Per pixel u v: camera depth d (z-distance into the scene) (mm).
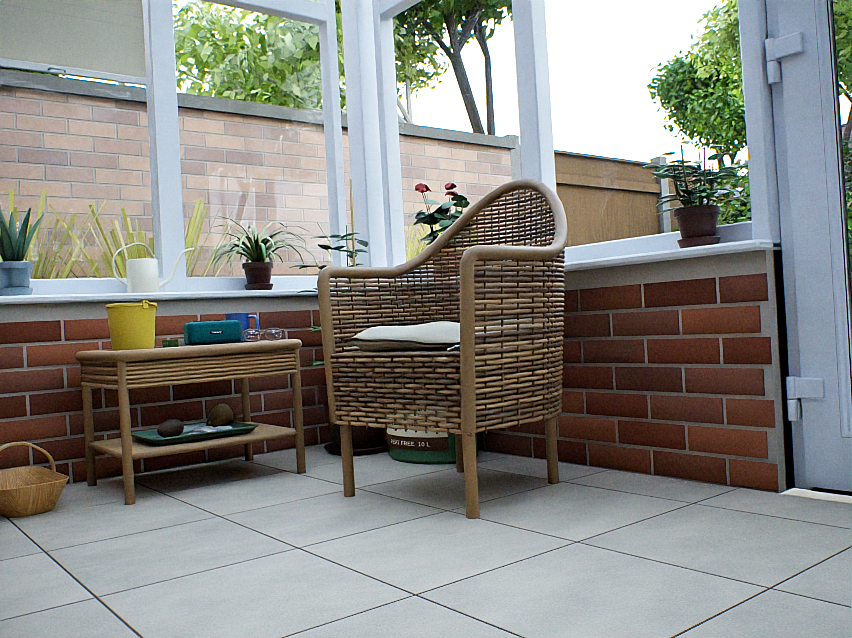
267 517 1882
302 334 2979
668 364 2056
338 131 3245
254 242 2883
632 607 1179
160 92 2787
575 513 1757
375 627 1159
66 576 1488
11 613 1295
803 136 1806
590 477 2131
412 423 1865
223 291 2767
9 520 1993
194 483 2361
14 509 2006
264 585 1378
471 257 1722
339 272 2123
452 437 2451
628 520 1671
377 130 3345
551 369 1943
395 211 3221
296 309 2972
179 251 2810
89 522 1923
